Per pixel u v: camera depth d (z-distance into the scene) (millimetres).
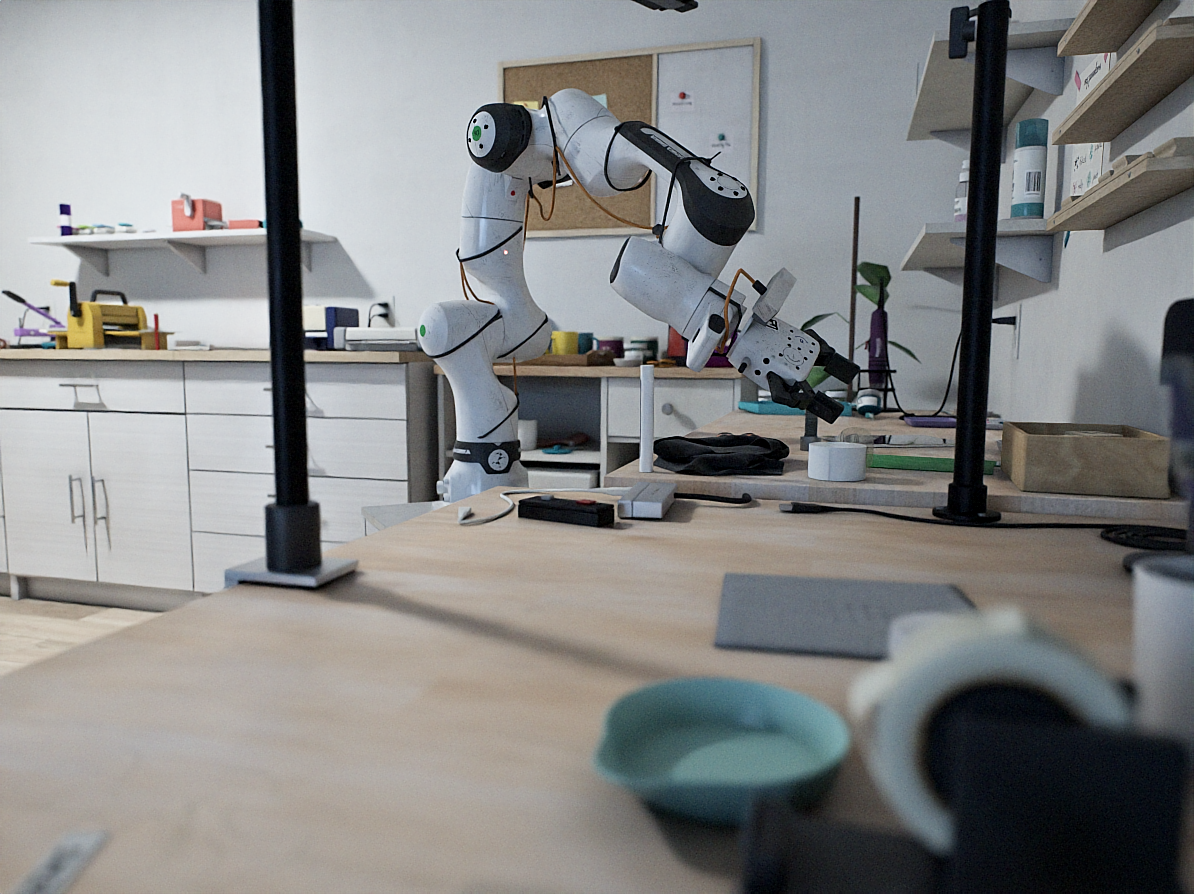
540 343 1557
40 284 3648
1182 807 184
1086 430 1034
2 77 3591
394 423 2589
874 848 238
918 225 2671
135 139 3439
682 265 1123
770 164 2774
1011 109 1869
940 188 2642
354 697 379
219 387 2750
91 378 2888
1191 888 247
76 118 3508
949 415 2019
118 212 3499
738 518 796
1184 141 838
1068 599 538
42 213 3606
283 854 261
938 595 537
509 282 1487
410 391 2590
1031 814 192
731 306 1107
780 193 2775
